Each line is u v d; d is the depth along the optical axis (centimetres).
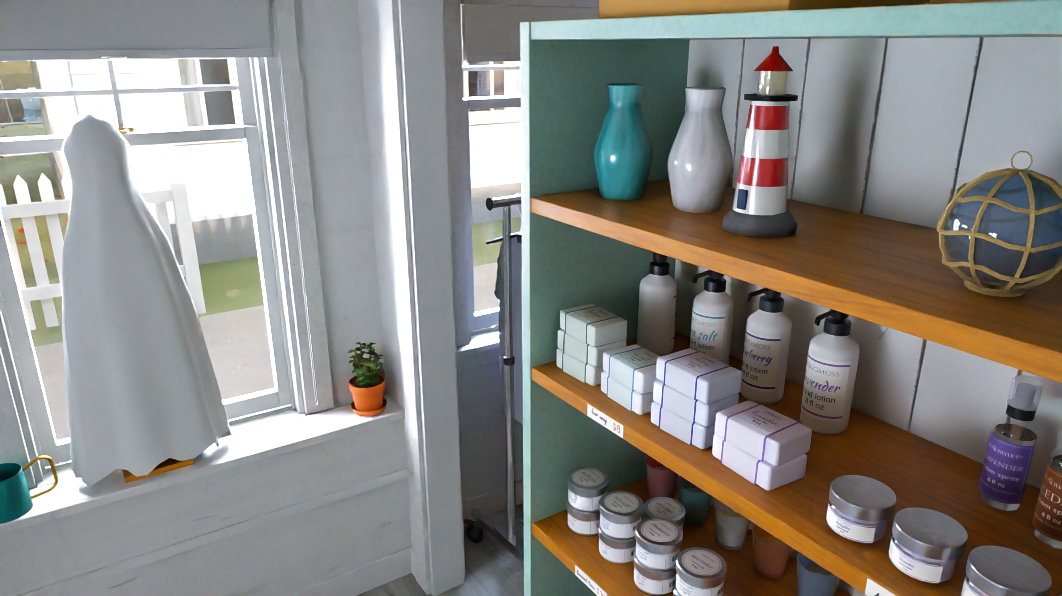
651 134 112.8
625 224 87.9
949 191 83.7
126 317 195.2
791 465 81.4
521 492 310.3
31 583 200.7
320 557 249.4
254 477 228.2
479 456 294.1
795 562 112.1
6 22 173.4
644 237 85.3
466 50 243.1
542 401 115.5
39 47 178.1
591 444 124.3
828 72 93.5
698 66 111.1
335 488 245.3
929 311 59.3
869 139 90.6
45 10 176.8
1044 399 79.4
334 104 224.4
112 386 199.0
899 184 88.4
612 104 98.7
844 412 91.7
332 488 244.7
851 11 59.4
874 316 62.7
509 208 224.3
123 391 199.9
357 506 252.0
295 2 210.4
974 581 62.4
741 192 82.0
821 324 101.3
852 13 59.4
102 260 188.6
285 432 234.7
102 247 187.9
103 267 189.2
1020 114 76.3
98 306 191.8
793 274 69.0
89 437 200.6
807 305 102.7
